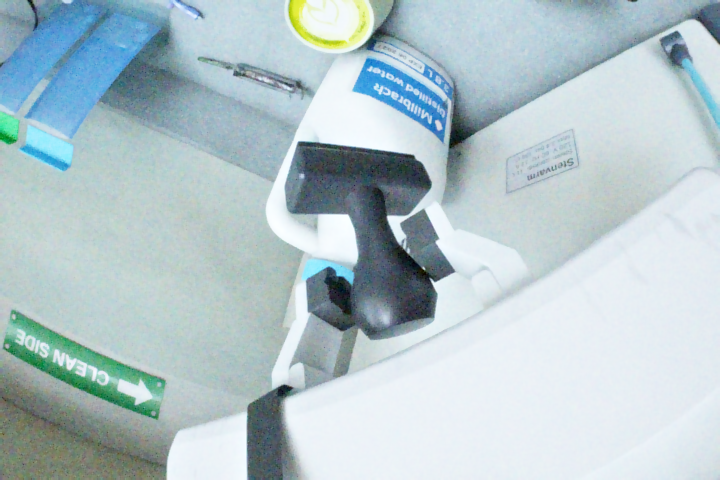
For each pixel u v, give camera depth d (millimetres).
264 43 321
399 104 257
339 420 61
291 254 460
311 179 101
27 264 246
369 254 100
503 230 268
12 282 228
